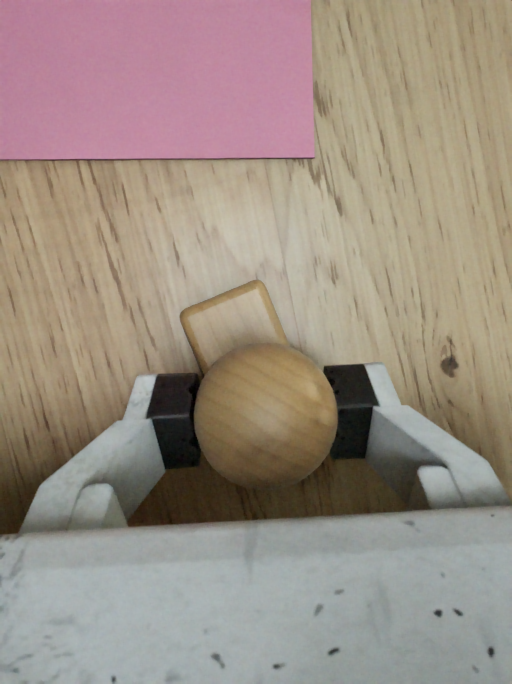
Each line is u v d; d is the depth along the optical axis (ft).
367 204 0.512
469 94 0.513
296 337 0.515
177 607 0.177
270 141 0.496
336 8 0.497
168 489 0.514
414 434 0.282
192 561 0.192
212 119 0.490
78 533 0.209
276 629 0.170
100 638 0.169
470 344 0.531
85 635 0.170
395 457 0.305
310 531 0.204
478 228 0.523
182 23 0.481
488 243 0.525
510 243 0.527
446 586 0.181
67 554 0.198
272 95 0.493
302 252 0.510
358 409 0.310
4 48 0.470
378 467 0.329
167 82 0.484
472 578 0.183
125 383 0.503
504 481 0.544
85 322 0.496
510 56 0.514
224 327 0.452
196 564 0.191
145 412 0.310
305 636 0.168
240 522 0.213
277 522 0.210
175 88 0.485
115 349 0.500
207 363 0.453
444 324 0.527
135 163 0.490
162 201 0.495
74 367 0.498
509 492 0.545
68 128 0.479
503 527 0.202
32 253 0.488
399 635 0.167
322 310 0.515
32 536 0.209
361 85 0.504
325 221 0.509
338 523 0.208
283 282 0.510
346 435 0.326
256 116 0.493
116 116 0.482
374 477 0.531
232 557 0.193
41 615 0.177
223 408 0.272
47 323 0.493
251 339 0.455
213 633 0.170
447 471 0.256
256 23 0.487
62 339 0.495
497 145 0.519
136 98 0.482
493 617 0.171
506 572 0.184
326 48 0.498
